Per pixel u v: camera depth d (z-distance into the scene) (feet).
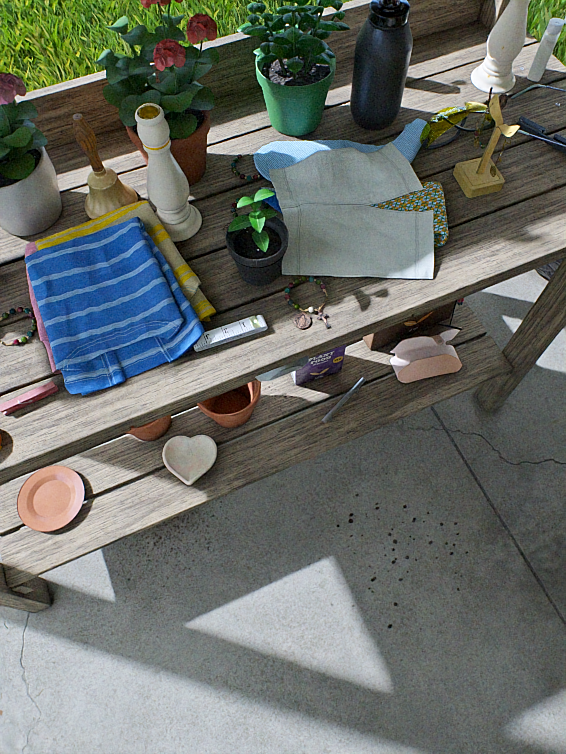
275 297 2.647
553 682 4.358
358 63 2.831
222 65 3.136
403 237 2.763
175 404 2.435
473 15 3.555
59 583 4.737
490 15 3.486
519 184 2.947
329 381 4.641
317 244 2.765
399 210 2.822
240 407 4.518
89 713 4.307
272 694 4.348
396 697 4.327
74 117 2.453
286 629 4.554
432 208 2.799
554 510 4.955
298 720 4.268
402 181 2.876
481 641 4.494
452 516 4.944
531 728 4.223
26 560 4.030
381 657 4.453
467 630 4.532
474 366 4.685
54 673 4.433
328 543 4.855
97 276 2.601
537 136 3.074
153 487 4.258
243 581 4.724
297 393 4.596
